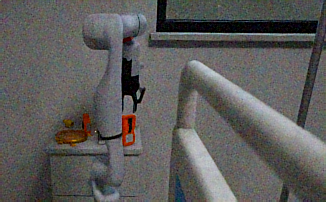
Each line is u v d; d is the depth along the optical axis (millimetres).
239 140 1879
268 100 1791
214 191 420
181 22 1722
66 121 1761
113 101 1057
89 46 1014
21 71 1741
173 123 1843
